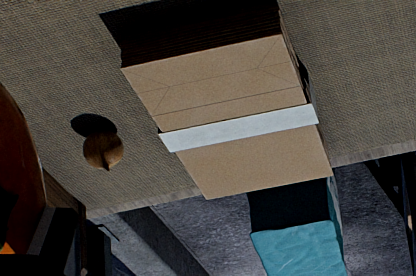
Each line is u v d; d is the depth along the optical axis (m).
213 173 0.764
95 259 2.286
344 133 0.782
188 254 2.787
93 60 0.655
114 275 2.572
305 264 1.735
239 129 0.707
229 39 0.613
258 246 1.639
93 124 0.729
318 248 1.679
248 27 0.614
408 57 0.693
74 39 0.631
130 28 0.628
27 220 0.245
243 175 0.773
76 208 0.832
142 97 0.655
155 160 0.789
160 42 0.623
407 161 2.286
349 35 0.661
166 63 0.623
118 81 0.681
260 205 1.608
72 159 0.772
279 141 0.730
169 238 2.635
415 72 0.712
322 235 1.633
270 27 0.612
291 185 1.614
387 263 3.047
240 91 0.662
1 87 0.241
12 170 0.237
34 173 0.245
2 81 0.665
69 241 0.234
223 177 0.772
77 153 0.765
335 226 1.733
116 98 0.700
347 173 2.466
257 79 0.651
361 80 0.714
